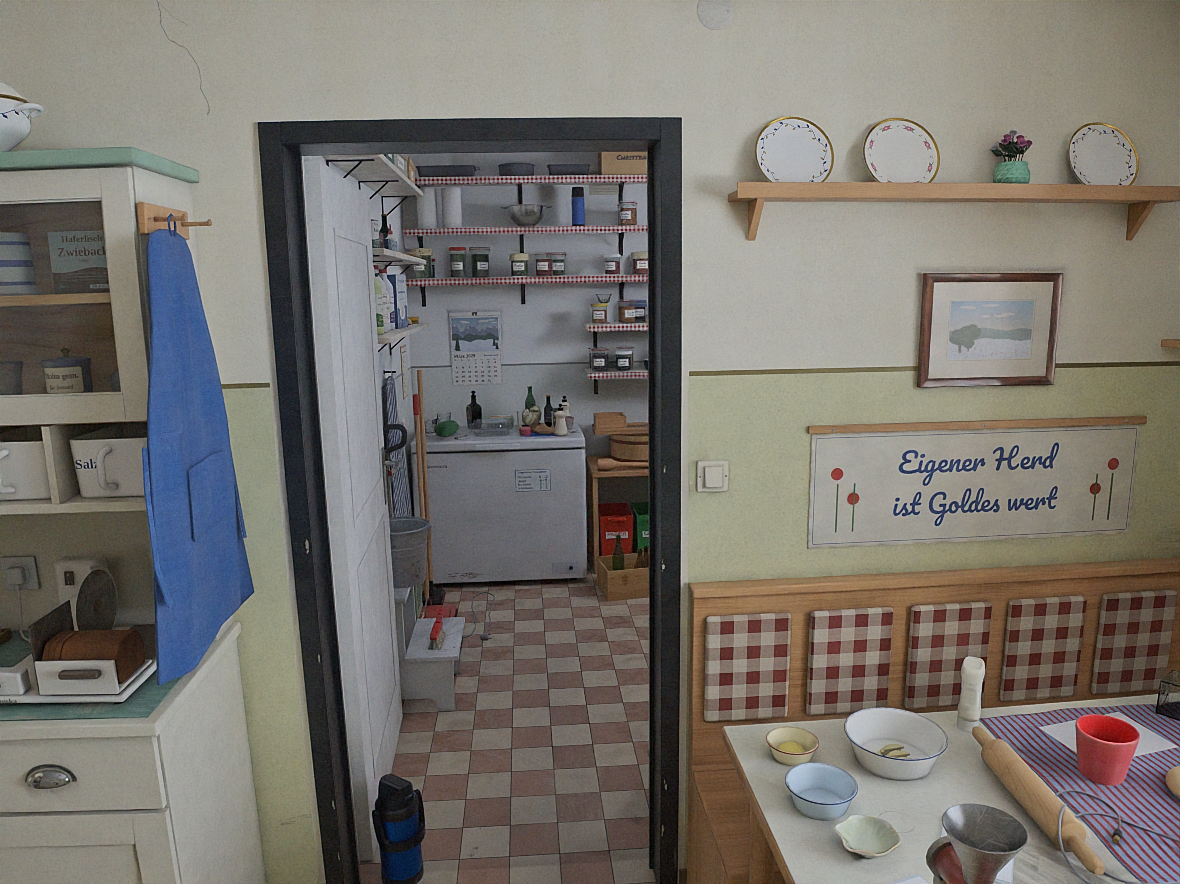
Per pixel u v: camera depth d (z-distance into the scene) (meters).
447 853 2.450
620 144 1.940
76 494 1.703
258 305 1.896
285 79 1.810
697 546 2.081
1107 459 2.116
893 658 2.134
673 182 1.902
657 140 1.894
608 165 4.635
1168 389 2.097
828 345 2.011
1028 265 2.010
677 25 1.848
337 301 2.222
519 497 4.576
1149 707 1.722
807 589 2.063
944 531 2.119
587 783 2.798
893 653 2.131
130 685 1.641
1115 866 1.250
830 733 1.674
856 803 1.441
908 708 2.144
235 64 1.796
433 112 1.846
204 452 1.717
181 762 1.680
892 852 1.310
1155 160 1.984
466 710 3.305
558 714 3.263
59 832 1.589
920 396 2.050
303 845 2.158
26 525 1.927
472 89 1.843
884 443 2.062
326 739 2.096
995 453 2.089
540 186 4.869
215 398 1.759
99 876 1.622
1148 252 2.026
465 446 4.497
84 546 1.947
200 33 1.778
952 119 1.931
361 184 3.585
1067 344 2.055
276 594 2.025
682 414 2.016
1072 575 2.112
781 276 1.971
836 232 1.961
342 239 2.325
